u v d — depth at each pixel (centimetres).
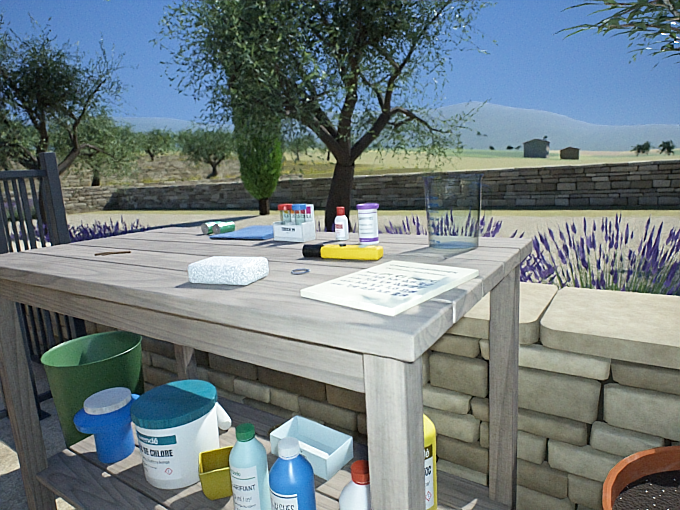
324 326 48.6
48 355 162.4
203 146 2660.5
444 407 128.6
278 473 81.9
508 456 95.8
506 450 95.8
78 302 87.6
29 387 116.3
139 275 78.0
